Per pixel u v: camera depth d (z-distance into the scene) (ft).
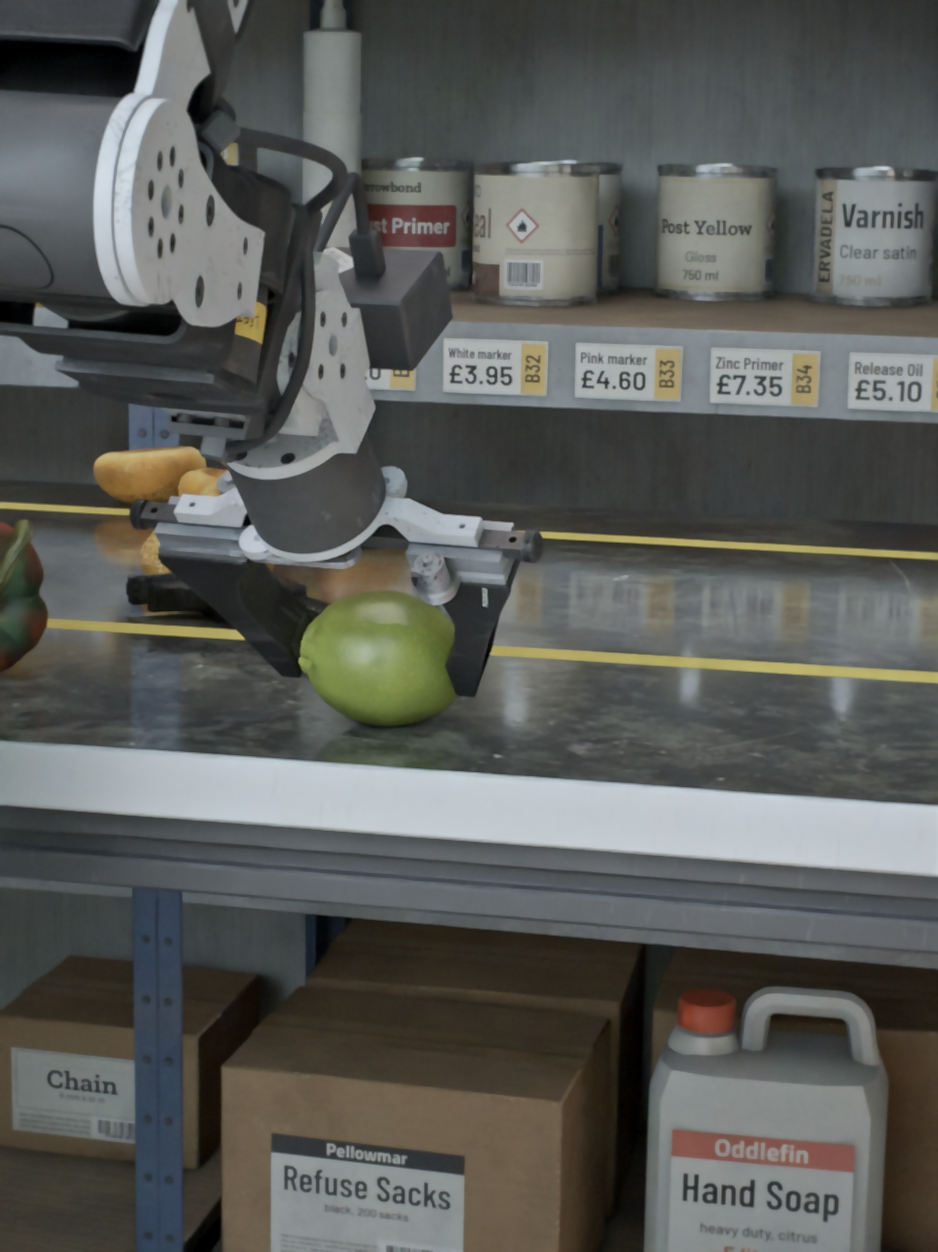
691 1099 6.369
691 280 7.006
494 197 6.648
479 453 7.739
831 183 6.909
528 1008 7.194
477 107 7.542
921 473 7.450
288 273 2.908
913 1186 7.036
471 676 3.451
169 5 2.386
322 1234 6.630
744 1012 6.496
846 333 5.932
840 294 6.932
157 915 6.468
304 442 3.142
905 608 4.526
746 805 3.248
